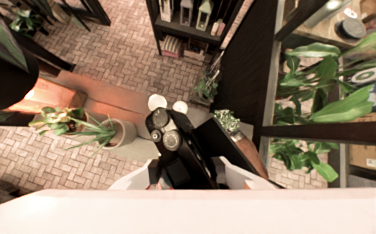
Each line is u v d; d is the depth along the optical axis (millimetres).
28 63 140
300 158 802
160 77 1554
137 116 463
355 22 784
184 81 1554
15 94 133
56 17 1601
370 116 1193
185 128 91
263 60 577
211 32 1106
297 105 851
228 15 1106
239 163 81
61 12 1564
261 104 480
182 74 1574
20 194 1187
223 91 1092
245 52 837
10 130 1340
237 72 879
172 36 1478
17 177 1242
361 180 1124
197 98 1237
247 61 762
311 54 686
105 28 1690
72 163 1291
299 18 416
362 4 1518
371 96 1221
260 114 468
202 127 109
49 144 1328
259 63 606
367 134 189
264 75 517
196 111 476
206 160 105
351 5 867
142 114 478
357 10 859
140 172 69
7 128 1344
